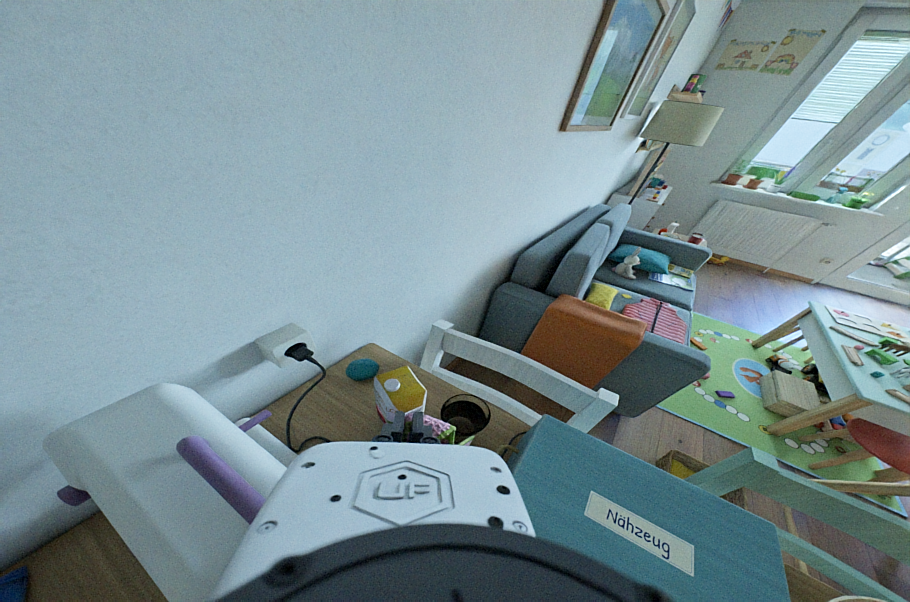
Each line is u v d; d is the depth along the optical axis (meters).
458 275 0.951
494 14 0.470
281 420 0.548
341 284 0.546
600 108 1.081
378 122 0.417
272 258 0.408
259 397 0.545
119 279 0.292
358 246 0.525
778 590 0.325
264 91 0.298
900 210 2.425
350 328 0.647
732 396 1.571
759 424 1.461
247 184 0.333
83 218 0.251
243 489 0.218
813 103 2.382
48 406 0.305
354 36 0.333
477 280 1.121
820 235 2.754
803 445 1.389
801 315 1.748
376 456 0.141
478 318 1.446
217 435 0.280
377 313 0.699
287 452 0.436
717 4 1.656
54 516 0.373
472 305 1.250
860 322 1.562
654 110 1.967
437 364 0.770
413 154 0.503
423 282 0.791
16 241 0.230
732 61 2.394
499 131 0.668
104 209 0.257
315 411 0.570
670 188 2.980
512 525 0.107
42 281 0.253
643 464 0.426
